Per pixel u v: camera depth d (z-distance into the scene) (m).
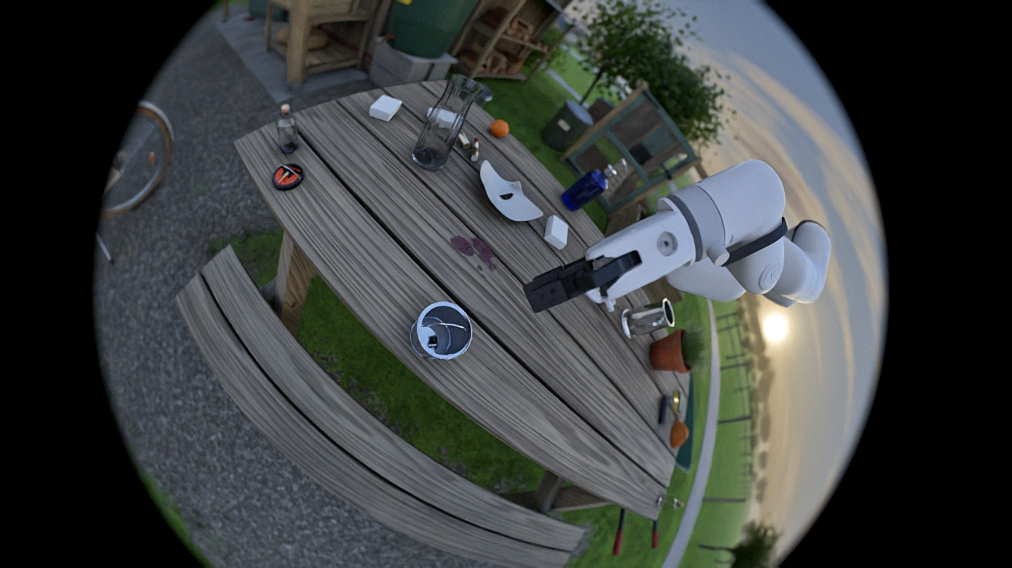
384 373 0.953
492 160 0.594
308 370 0.471
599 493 0.424
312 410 0.443
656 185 1.947
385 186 0.409
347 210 0.358
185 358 0.458
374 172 0.406
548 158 2.298
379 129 0.443
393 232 0.393
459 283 0.426
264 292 0.485
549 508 0.680
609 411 0.519
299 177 0.314
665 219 0.166
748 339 22.046
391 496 0.453
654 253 0.170
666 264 0.168
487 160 0.583
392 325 0.344
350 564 0.503
